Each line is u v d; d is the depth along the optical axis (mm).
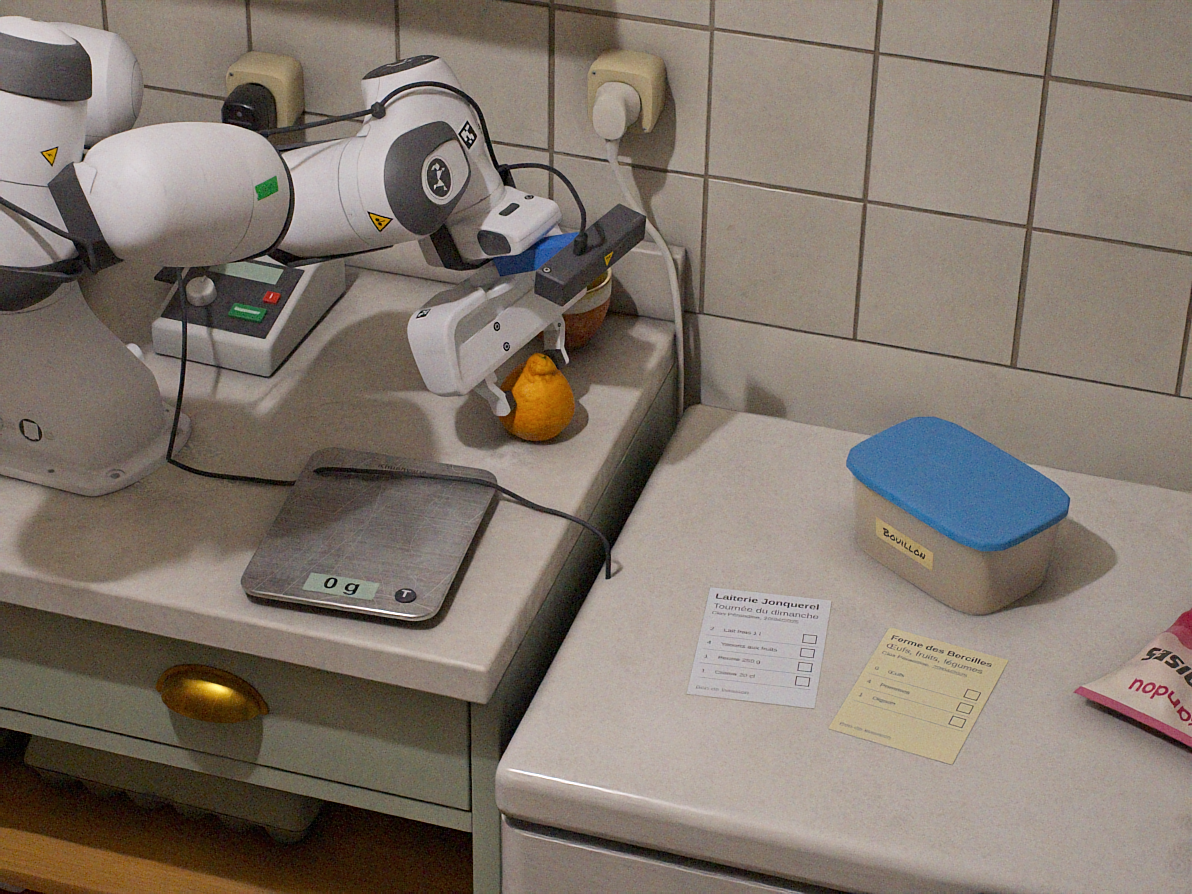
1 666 2482
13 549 2393
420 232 2339
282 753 2433
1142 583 2450
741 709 2303
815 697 2315
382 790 2420
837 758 2253
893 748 2264
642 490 2683
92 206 2051
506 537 2413
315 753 2420
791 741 2270
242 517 2434
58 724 2502
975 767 2245
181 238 2069
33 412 2461
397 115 2349
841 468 2592
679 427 2650
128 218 2042
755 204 2632
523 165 2438
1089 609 2418
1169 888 2131
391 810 2432
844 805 2206
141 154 2044
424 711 2354
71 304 2476
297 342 2655
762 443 2625
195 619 2333
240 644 2333
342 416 2566
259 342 2601
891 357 2676
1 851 2666
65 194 2038
